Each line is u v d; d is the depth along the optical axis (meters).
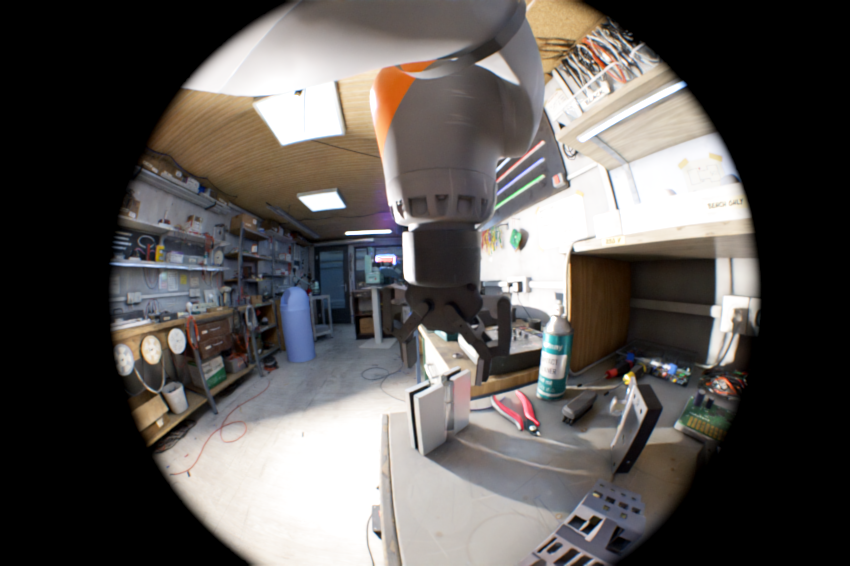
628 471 0.086
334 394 1.626
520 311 1.119
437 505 0.130
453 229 0.156
